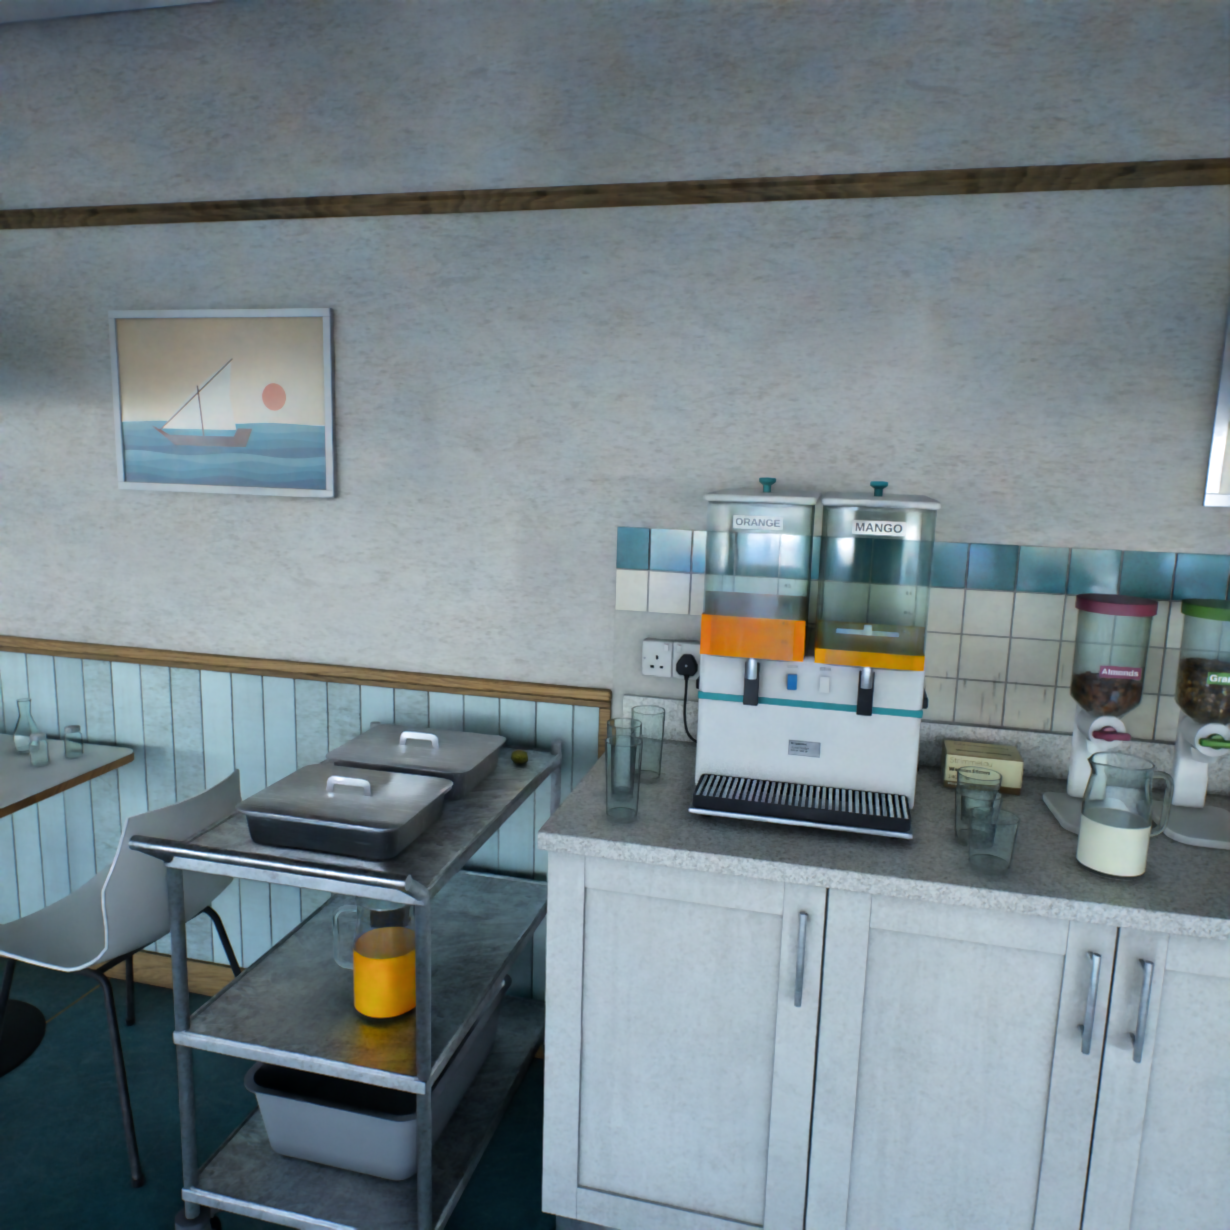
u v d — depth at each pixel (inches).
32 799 86.71
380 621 93.68
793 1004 64.21
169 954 106.51
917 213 76.10
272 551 95.47
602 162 81.57
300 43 86.56
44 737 93.99
